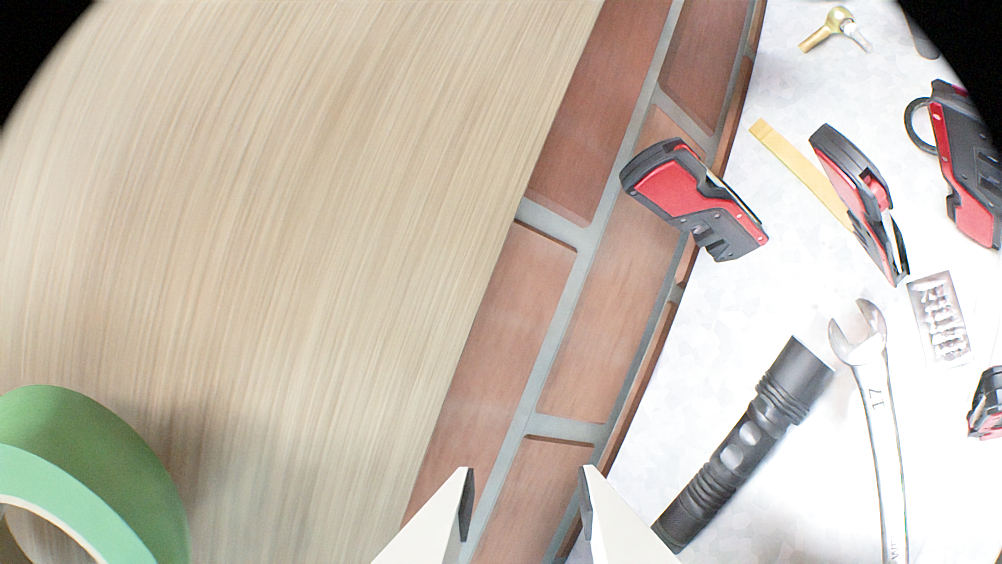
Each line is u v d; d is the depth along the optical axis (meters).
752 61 0.318
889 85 0.203
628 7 0.236
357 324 0.202
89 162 0.116
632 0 0.235
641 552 0.125
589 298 0.307
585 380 0.332
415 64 0.169
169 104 0.126
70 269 0.126
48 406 0.111
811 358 0.224
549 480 0.350
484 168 0.205
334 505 0.227
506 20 0.179
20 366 0.122
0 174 0.092
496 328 0.278
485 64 0.184
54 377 0.134
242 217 0.160
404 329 0.214
